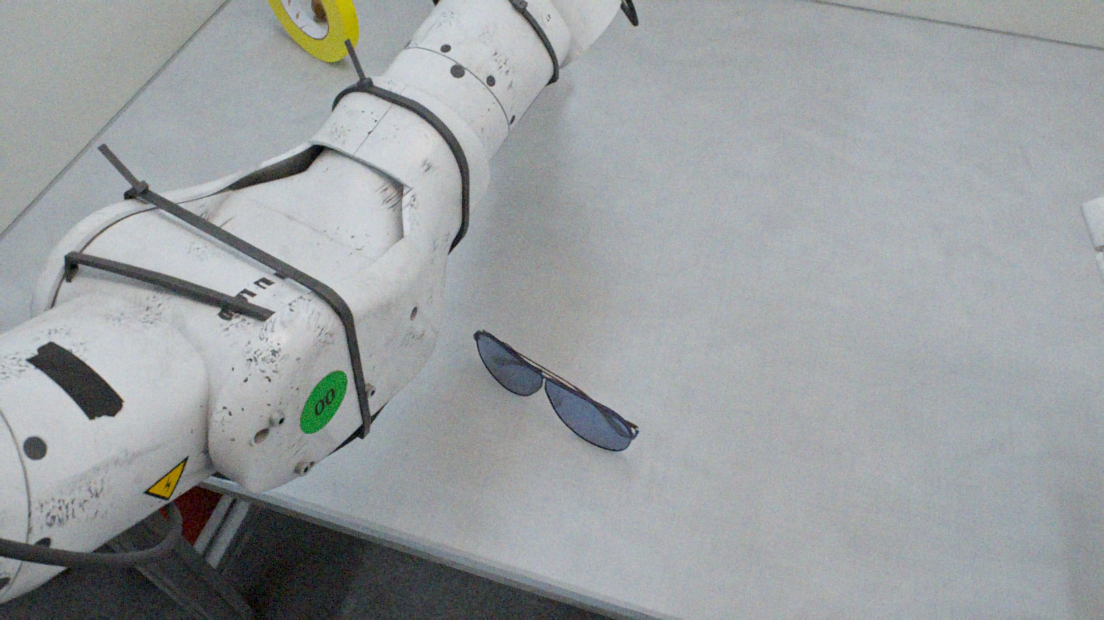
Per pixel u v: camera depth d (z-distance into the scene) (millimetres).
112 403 277
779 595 529
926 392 623
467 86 418
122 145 794
